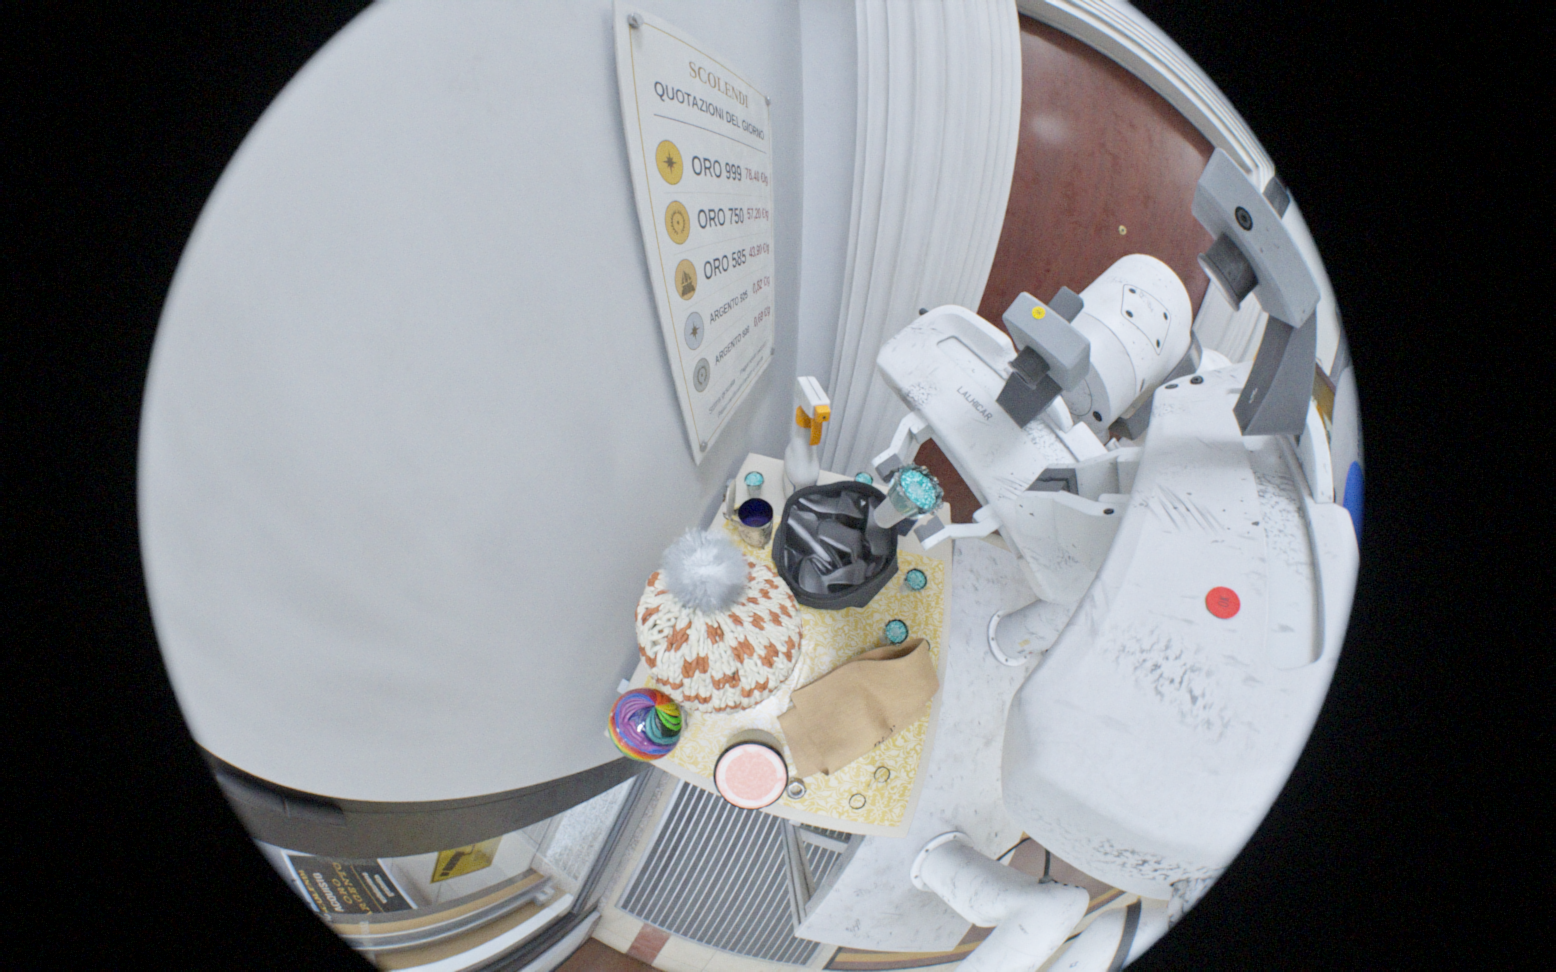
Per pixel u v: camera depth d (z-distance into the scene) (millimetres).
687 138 157
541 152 84
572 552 227
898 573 409
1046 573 99
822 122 361
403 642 87
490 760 134
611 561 284
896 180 261
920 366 166
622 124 113
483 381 123
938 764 311
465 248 82
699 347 312
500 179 75
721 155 206
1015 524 115
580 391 197
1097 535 51
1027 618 359
